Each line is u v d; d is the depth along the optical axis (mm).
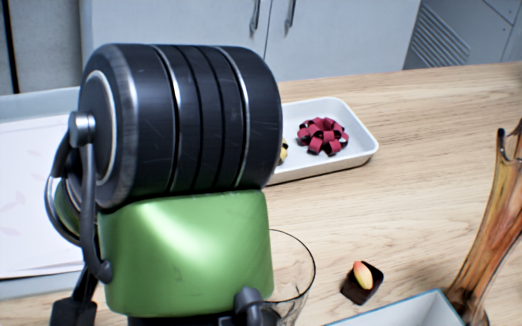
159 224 254
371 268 652
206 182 269
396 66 2026
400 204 764
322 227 722
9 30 2008
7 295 602
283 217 727
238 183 279
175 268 250
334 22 1833
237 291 258
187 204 264
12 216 655
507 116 935
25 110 2130
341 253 696
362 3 1819
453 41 2046
